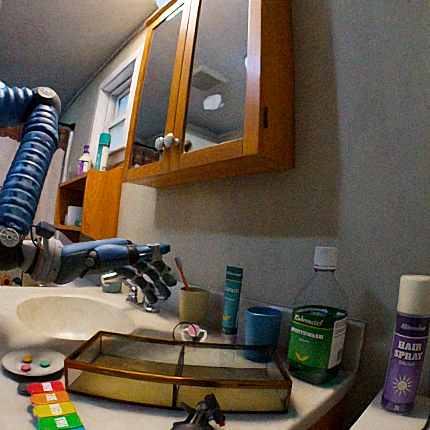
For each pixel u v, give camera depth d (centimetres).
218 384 32.8
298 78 63.8
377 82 49.4
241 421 30.7
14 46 150.3
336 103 56.1
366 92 51.1
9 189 45.9
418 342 32.5
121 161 128.3
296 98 63.8
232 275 62.1
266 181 68.0
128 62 142.0
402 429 28.1
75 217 138.7
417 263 41.7
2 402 25.7
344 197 53.3
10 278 175.1
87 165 144.9
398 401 32.1
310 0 62.2
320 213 56.9
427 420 28.3
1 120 55.4
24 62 170.9
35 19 127.8
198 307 66.1
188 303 66.0
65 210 159.6
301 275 58.3
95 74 189.2
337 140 55.4
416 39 43.0
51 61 173.6
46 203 198.6
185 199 90.4
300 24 64.3
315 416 33.6
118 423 27.7
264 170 66.5
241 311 65.9
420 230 42.0
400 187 45.3
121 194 125.8
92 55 170.2
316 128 59.3
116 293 100.0
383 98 48.4
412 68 44.0
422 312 32.8
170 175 80.2
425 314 32.7
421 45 42.3
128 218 117.9
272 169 64.9
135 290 87.4
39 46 154.3
